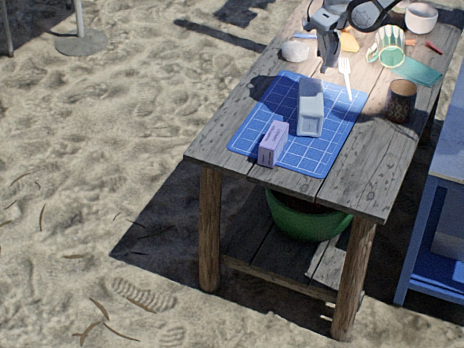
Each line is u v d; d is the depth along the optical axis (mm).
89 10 3953
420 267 2483
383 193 2076
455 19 2794
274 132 2151
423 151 3170
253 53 3674
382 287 2613
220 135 2243
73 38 3686
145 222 2818
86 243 2733
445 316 2526
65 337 2428
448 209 2543
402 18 2783
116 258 2687
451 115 2343
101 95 3392
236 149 2194
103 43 3700
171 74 3532
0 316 2481
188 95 3413
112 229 2788
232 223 2597
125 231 2782
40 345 2401
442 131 2281
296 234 2499
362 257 2170
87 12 3936
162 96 3402
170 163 3068
